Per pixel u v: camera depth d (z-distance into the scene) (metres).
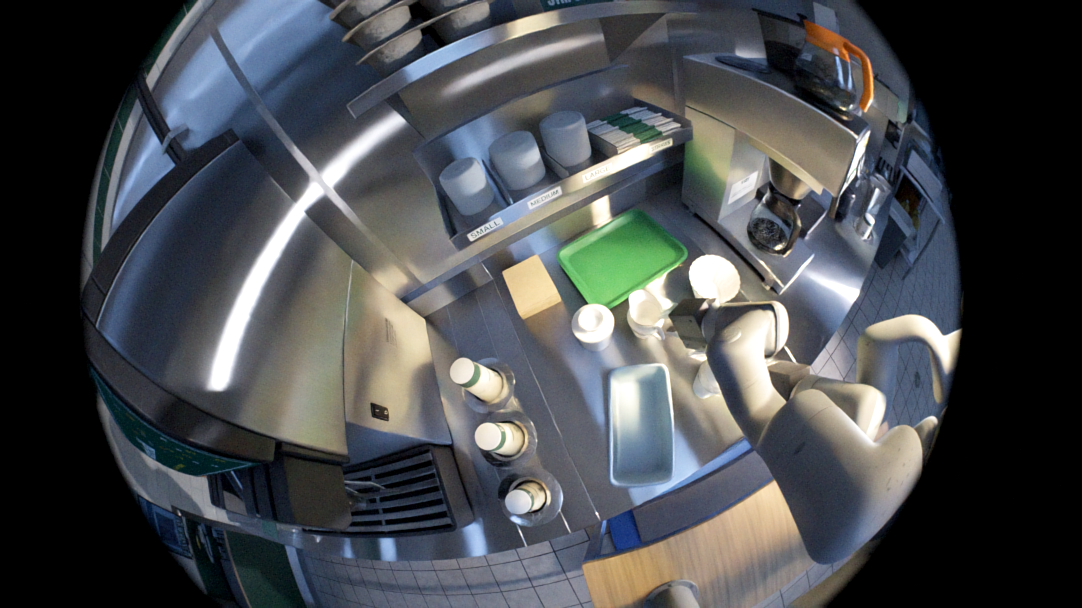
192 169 0.169
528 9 0.293
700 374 0.497
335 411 0.353
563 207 0.849
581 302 0.760
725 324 0.328
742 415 0.255
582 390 0.625
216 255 0.222
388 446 0.517
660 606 0.204
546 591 0.822
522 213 0.506
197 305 0.170
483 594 0.865
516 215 0.505
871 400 0.086
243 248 0.284
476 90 0.505
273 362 0.278
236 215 0.277
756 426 0.222
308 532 0.460
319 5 0.212
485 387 0.640
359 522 0.529
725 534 0.290
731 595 0.166
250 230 0.308
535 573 0.914
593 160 0.532
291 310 0.360
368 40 0.212
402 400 0.554
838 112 0.173
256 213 0.331
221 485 0.222
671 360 0.586
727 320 0.326
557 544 1.001
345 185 0.543
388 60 0.243
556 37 0.451
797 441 0.106
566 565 0.908
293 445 0.243
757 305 0.283
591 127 0.568
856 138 0.141
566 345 0.705
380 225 0.662
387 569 1.027
